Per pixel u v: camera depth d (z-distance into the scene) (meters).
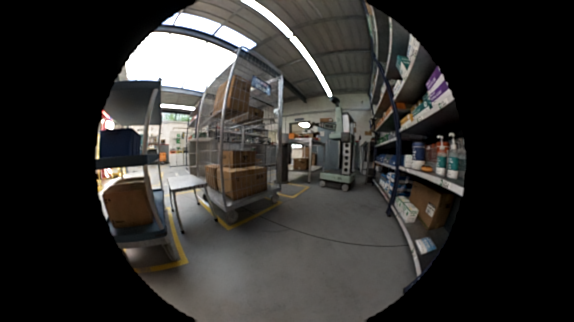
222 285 0.220
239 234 0.662
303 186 1.939
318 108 4.563
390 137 0.853
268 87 0.974
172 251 0.257
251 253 0.492
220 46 1.260
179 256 0.281
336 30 0.938
